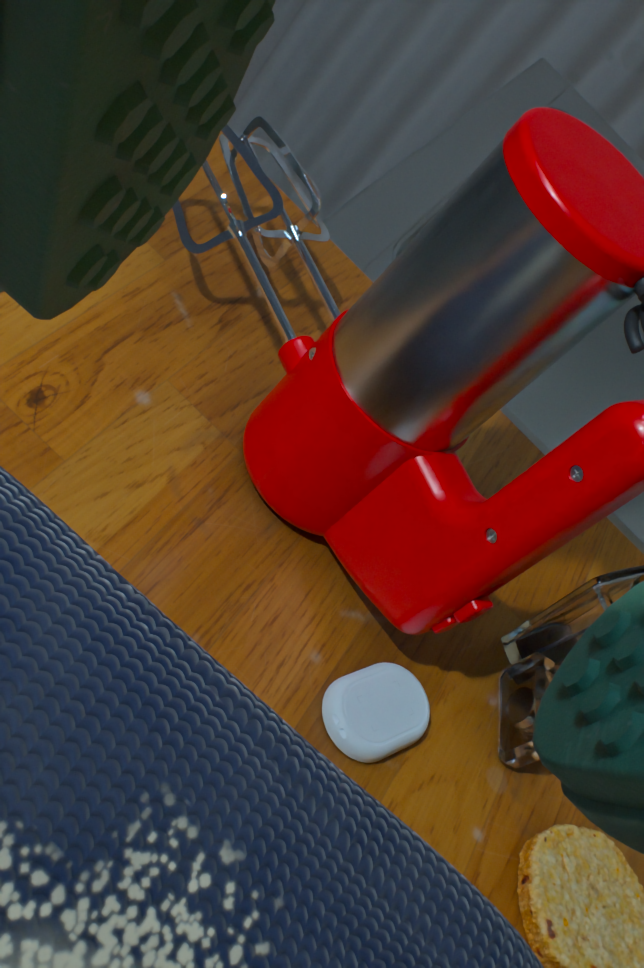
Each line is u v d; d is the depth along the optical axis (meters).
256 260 0.451
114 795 0.286
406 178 0.736
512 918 0.409
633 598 0.072
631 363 1.092
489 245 0.339
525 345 0.356
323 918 0.317
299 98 1.672
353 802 0.344
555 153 0.334
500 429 0.583
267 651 0.408
